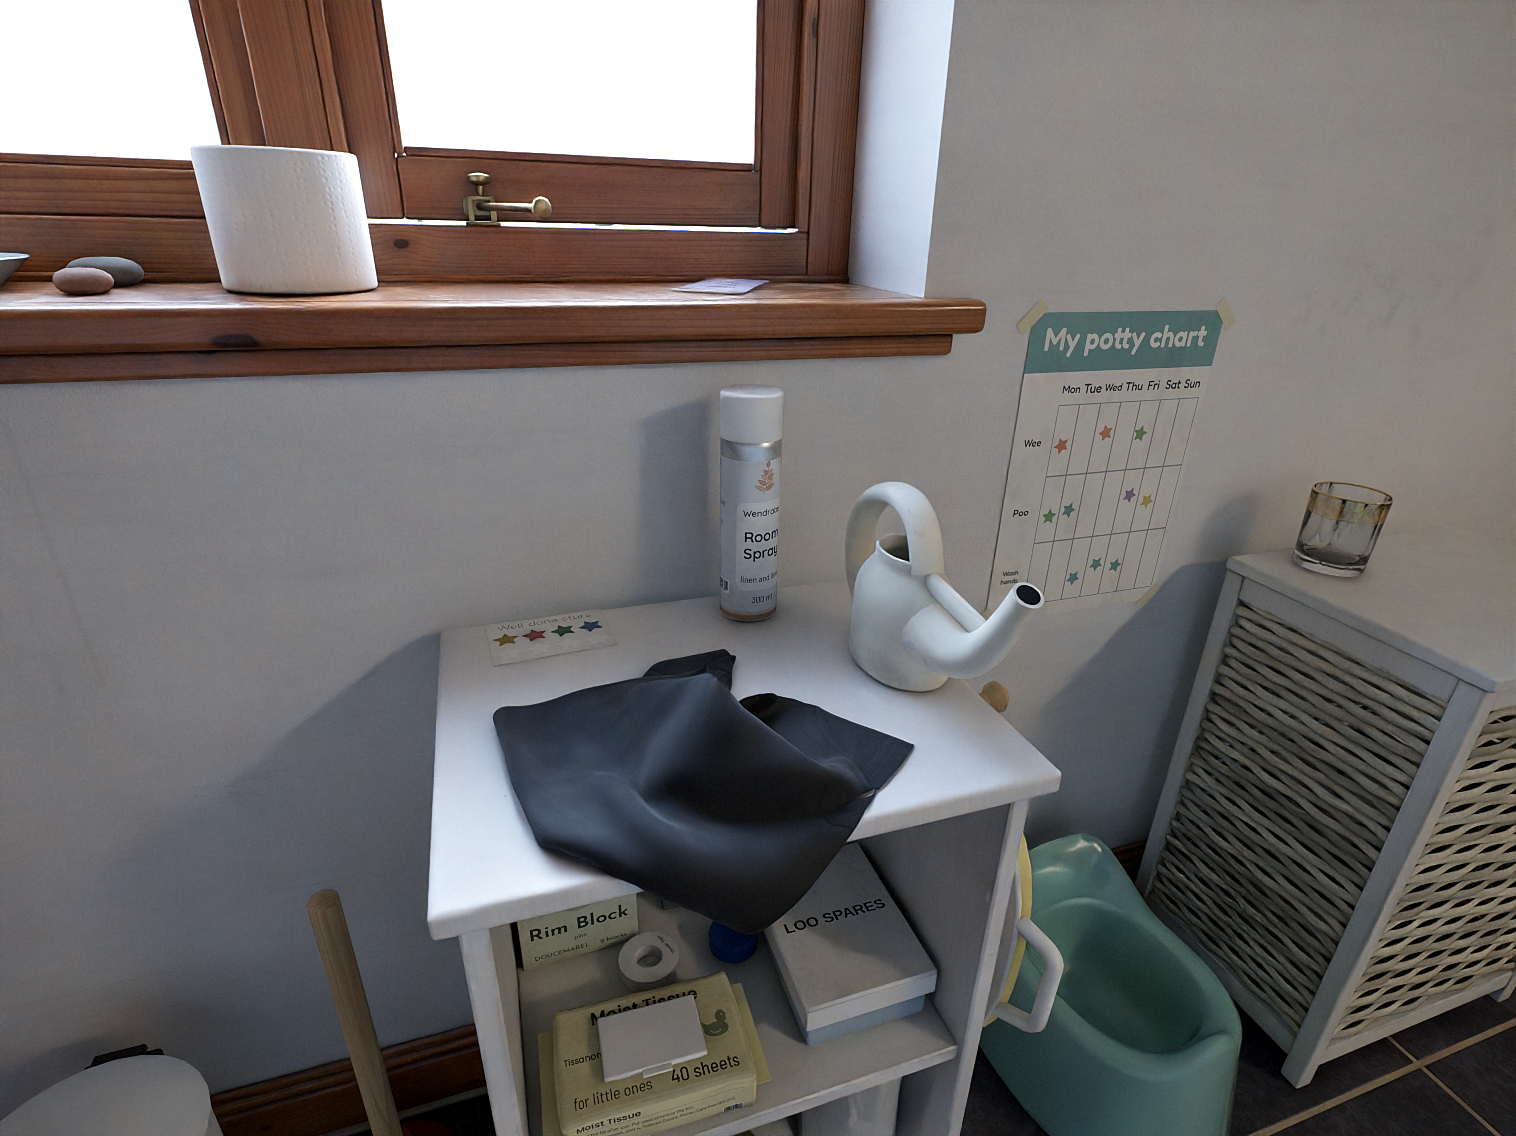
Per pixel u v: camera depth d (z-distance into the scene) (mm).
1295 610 900
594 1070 594
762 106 806
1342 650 856
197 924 755
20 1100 768
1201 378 892
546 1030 664
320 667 696
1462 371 1036
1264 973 1002
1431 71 831
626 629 700
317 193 593
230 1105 840
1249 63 758
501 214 766
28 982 723
